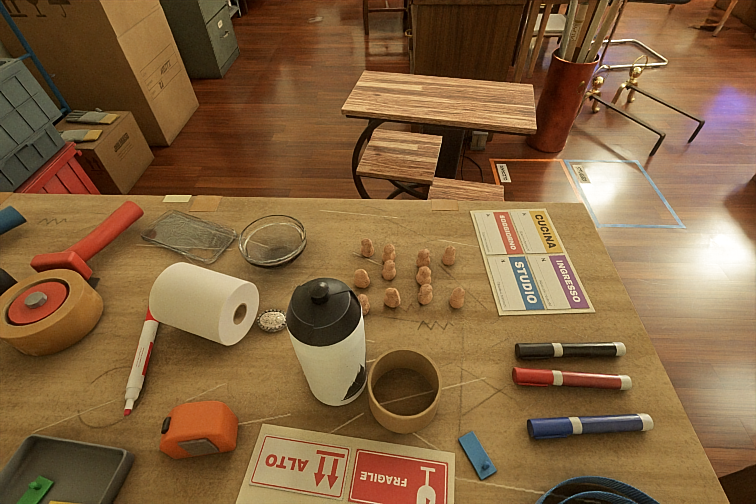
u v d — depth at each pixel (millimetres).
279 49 3192
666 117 2366
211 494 392
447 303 546
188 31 2596
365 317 532
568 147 2159
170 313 467
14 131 1218
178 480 401
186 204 700
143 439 429
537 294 552
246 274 587
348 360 369
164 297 466
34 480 400
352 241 631
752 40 3189
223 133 2308
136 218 643
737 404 1191
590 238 629
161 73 2127
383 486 393
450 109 1197
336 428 434
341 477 399
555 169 2021
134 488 396
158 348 504
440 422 437
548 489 391
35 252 624
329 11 3851
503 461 409
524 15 2641
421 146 1475
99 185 1847
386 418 405
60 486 396
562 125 2004
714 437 1127
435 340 507
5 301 495
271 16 3769
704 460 407
